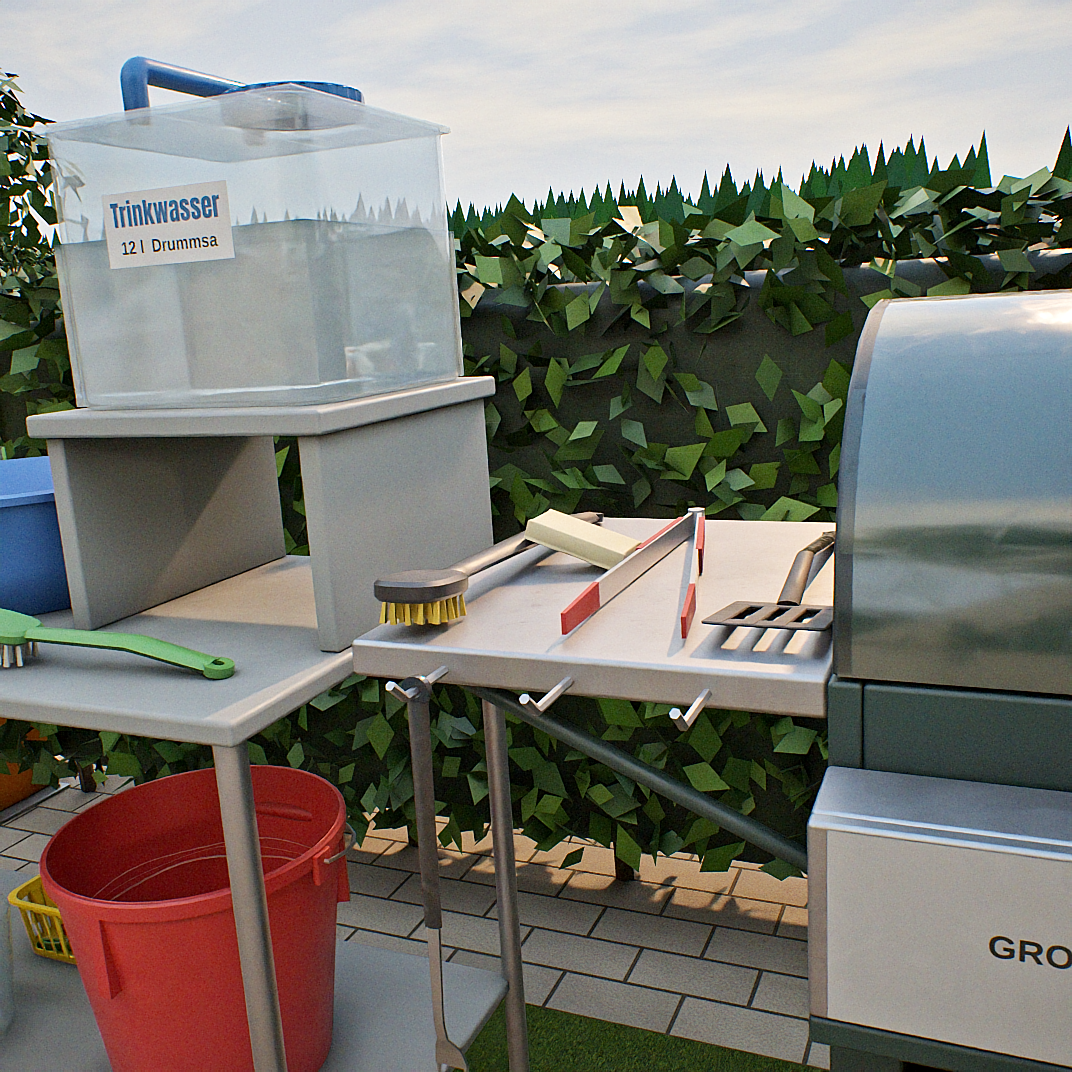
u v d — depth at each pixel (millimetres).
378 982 1234
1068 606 514
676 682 617
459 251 1686
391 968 1259
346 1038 1141
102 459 986
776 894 1935
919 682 545
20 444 2005
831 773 557
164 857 1191
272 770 1204
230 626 970
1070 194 1305
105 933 955
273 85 888
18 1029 1189
